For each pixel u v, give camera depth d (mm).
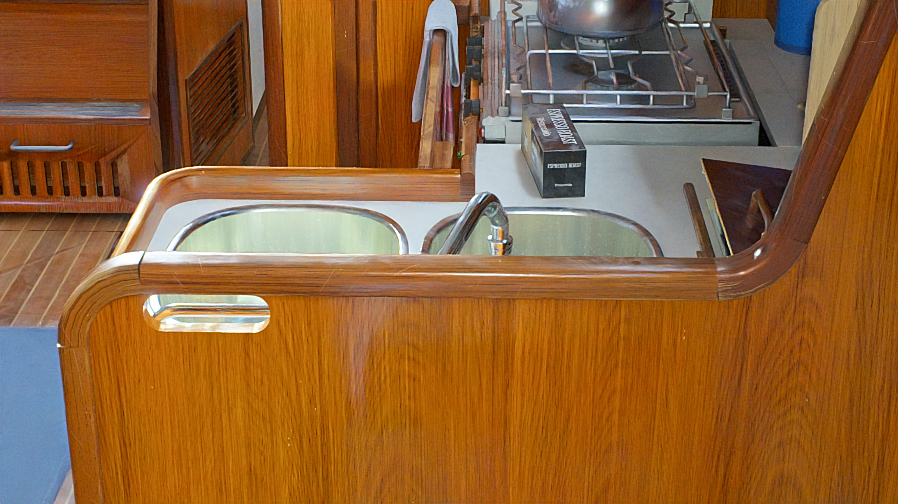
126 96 4357
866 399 1661
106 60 4350
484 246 2093
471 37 2742
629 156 2265
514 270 1601
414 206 2097
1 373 3545
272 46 2934
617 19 2537
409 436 1693
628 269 1601
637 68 2541
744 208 1968
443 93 2817
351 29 2919
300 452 1704
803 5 2661
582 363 1652
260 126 5015
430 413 1681
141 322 1644
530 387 1665
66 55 4352
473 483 1715
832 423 1674
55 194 4324
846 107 1518
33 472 3176
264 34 2926
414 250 1969
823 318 1624
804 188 1554
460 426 1686
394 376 1663
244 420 1689
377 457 1704
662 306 1623
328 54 2937
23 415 3379
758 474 1702
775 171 2103
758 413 1671
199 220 2047
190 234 2021
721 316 1626
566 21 2556
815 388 1657
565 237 2094
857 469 1696
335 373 1663
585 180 2115
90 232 4262
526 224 2090
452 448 1698
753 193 1945
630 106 2312
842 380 1653
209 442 1702
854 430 1677
